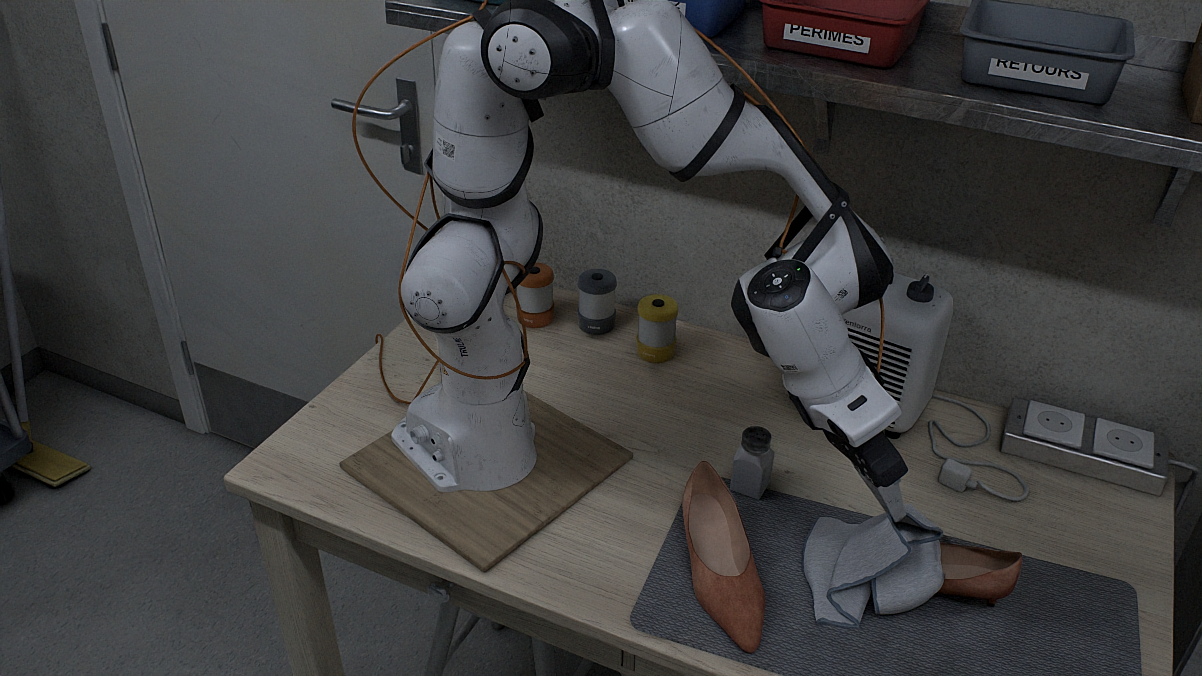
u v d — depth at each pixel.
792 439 1.528
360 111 1.787
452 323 1.190
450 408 1.368
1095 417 1.533
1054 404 1.563
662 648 1.203
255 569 2.277
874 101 1.201
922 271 1.548
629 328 1.770
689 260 1.726
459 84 1.096
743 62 1.248
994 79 1.170
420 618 2.172
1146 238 1.374
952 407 1.598
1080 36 1.235
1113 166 1.346
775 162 1.069
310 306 2.221
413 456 1.452
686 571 1.301
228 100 2.011
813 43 1.243
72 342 2.749
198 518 2.407
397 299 2.088
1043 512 1.403
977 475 1.465
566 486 1.419
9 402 2.316
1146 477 1.424
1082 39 1.235
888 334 1.434
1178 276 1.381
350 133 1.913
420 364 1.672
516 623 1.364
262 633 2.129
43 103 2.278
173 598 2.201
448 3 1.423
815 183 1.084
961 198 1.463
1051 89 1.150
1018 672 1.174
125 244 2.410
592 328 1.742
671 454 1.495
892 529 1.213
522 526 1.353
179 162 2.171
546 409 1.562
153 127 2.151
